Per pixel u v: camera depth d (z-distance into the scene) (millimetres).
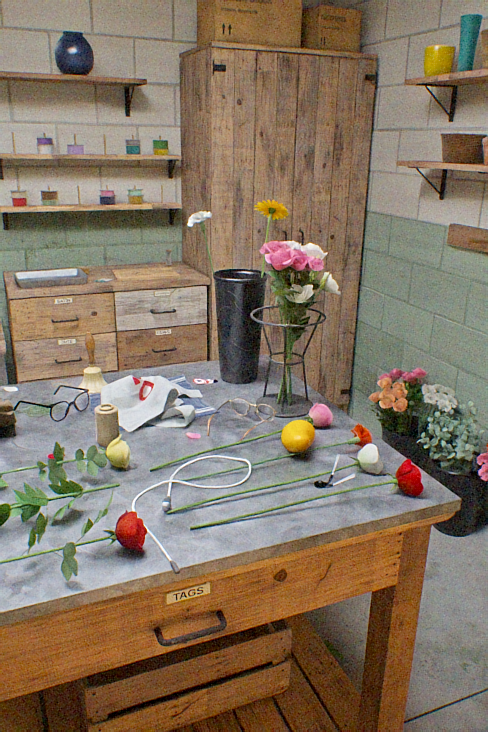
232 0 2750
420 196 2871
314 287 1532
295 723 1496
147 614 1017
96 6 2913
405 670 1351
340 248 3264
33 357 2826
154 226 3351
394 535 1184
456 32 2546
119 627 1004
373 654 1360
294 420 1513
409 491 1187
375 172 3171
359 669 1926
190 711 1473
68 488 1116
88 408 1557
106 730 1392
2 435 1402
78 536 1059
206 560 1005
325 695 1572
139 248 3357
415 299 2986
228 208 2957
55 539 1050
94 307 2861
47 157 2898
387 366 3265
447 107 2642
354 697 1568
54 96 2965
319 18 2922
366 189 3212
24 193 2944
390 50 2948
